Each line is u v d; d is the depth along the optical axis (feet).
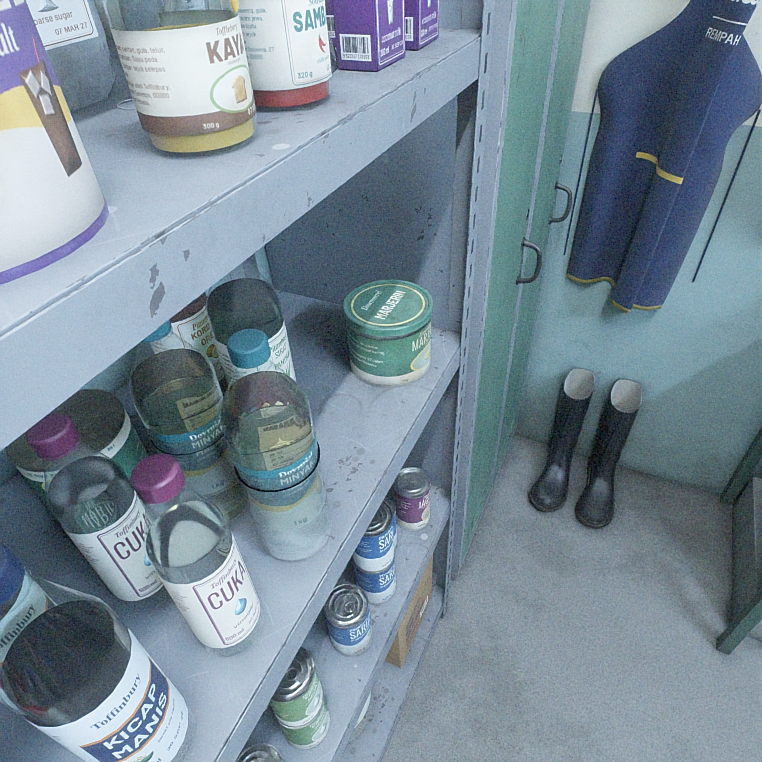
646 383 5.306
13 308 0.707
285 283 3.657
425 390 2.602
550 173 3.954
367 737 3.952
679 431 5.483
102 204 0.898
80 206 0.824
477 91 2.042
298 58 1.244
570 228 4.686
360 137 1.340
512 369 4.798
